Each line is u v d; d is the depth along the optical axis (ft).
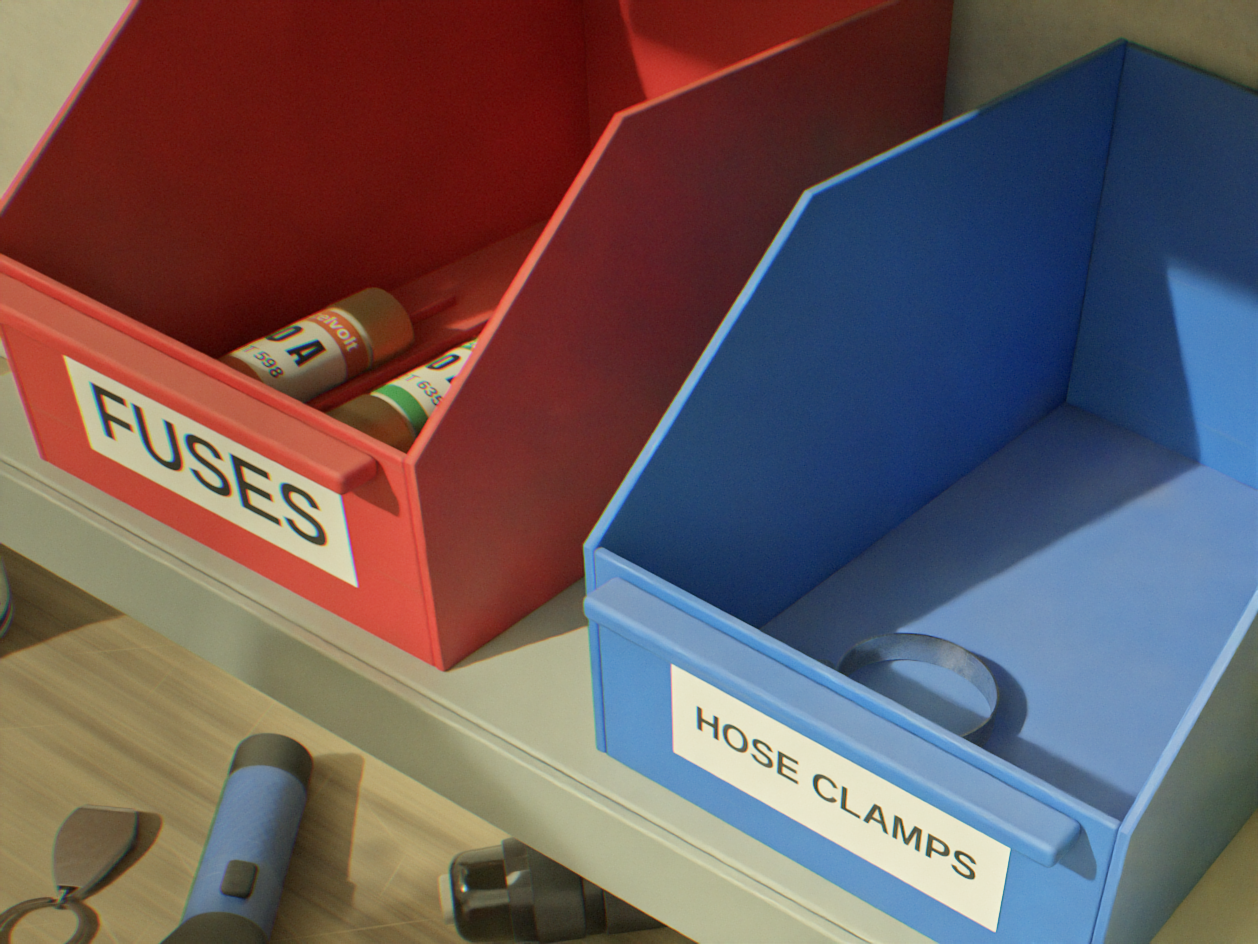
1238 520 1.704
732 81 1.366
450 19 1.657
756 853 1.294
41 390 1.415
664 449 1.220
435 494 1.270
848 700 1.144
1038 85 1.447
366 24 1.572
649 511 1.239
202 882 2.068
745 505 1.350
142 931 2.127
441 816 2.344
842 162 1.562
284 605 1.403
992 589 1.556
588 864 1.358
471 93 1.723
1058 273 1.652
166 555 1.422
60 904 2.122
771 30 1.714
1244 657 1.130
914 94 1.621
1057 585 1.577
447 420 1.246
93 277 1.440
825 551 1.502
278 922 2.171
